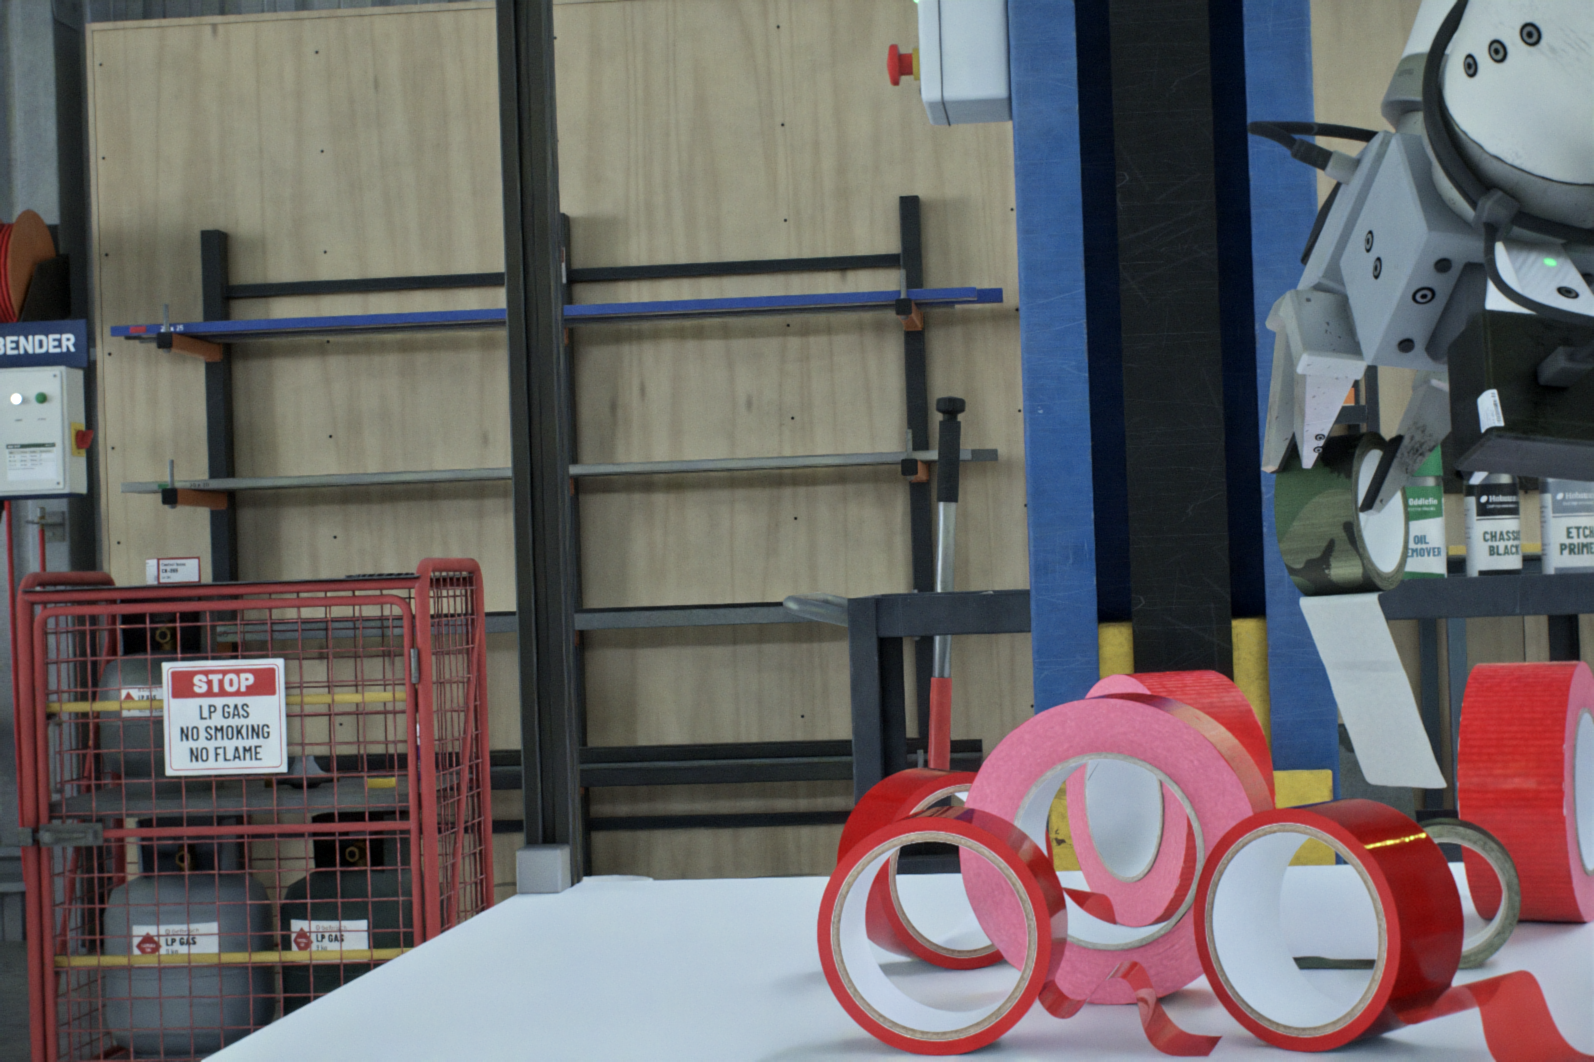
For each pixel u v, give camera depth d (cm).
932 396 707.8
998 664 705.4
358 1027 117.7
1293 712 258.7
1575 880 133.2
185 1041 508.9
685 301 671.8
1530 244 96.4
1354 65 698.3
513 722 717.3
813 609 343.5
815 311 689.6
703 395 713.5
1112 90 261.6
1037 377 261.4
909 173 709.0
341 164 723.4
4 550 759.0
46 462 576.1
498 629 680.1
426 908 490.6
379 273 722.1
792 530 710.9
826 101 711.3
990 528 706.0
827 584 709.9
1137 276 261.2
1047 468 261.2
